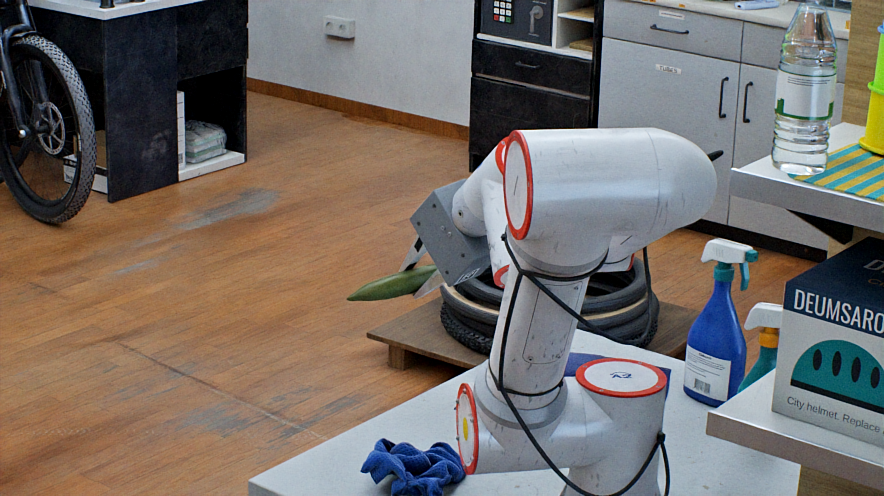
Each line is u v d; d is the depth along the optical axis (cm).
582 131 168.0
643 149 166.4
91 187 577.0
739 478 228.0
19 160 623.5
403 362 477.8
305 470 227.8
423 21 720.1
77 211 582.2
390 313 522.1
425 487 219.1
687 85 586.1
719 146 584.0
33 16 626.5
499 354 186.9
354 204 629.7
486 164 210.8
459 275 223.6
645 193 165.6
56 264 557.0
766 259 580.9
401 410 247.8
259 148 701.9
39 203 597.9
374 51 743.0
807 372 177.3
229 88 674.6
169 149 642.2
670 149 167.1
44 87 594.3
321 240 588.3
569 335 183.1
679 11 580.0
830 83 166.8
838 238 193.5
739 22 565.5
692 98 586.1
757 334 512.0
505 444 194.0
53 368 472.1
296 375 473.4
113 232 591.0
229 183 652.1
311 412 449.6
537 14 631.0
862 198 162.4
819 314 174.5
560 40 631.8
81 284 539.1
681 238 600.9
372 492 222.1
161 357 482.8
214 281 545.4
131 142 624.5
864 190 165.4
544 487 224.7
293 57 776.7
